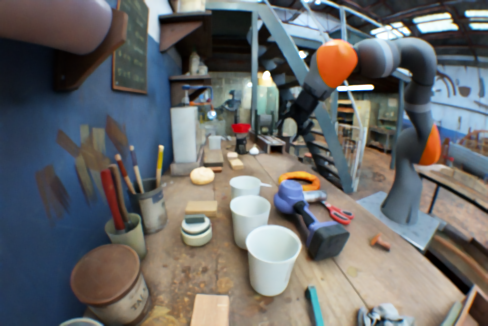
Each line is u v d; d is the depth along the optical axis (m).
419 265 0.268
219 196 0.639
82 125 0.294
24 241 0.121
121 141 0.490
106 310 0.157
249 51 3.163
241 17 1.725
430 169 1.126
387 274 0.278
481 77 2.639
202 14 0.729
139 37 0.524
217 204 0.586
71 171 0.263
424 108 0.466
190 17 0.745
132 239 0.309
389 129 5.109
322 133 2.322
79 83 0.224
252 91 1.868
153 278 0.298
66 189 0.244
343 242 0.344
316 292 0.253
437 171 1.017
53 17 0.073
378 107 5.788
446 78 5.048
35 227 0.151
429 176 1.026
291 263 0.253
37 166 0.168
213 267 0.341
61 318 0.144
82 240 0.274
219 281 0.309
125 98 0.503
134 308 0.192
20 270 0.097
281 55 3.274
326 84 0.485
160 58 0.843
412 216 0.624
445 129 5.865
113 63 0.386
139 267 0.218
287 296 0.275
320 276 0.310
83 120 0.298
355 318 0.210
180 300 0.261
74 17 0.102
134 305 0.193
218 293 0.283
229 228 0.468
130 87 0.519
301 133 0.587
